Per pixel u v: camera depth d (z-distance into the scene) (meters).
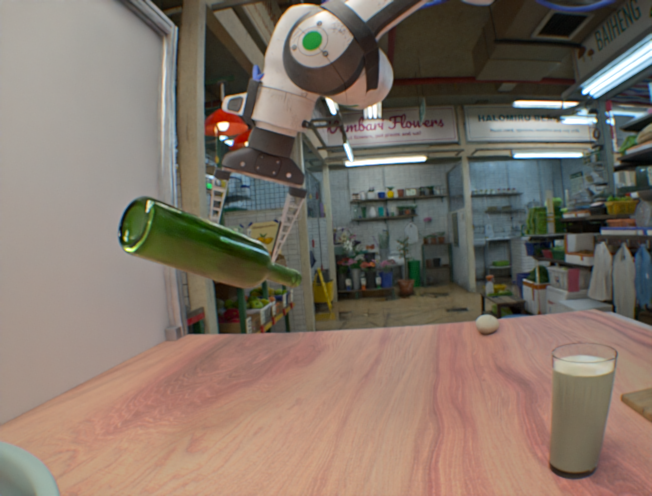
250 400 0.665
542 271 3.715
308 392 0.693
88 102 0.793
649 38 1.842
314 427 0.553
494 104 6.698
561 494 0.325
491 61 3.726
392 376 0.745
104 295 0.856
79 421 0.552
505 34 3.097
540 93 5.905
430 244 7.671
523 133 6.033
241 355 0.953
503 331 0.982
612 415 0.457
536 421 0.490
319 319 5.109
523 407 0.540
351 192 8.071
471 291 6.304
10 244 0.573
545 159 7.592
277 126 0.537
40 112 0.639
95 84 0.814
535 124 6.002
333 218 8.134
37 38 0.598
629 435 0.397
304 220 4.066
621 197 2.829
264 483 0.410
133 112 0.994
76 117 0.755
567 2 2.432
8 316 0.557
